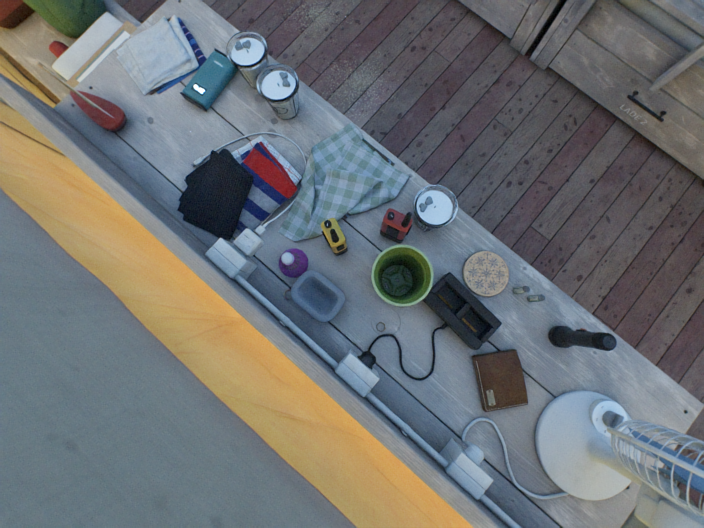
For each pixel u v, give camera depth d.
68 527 0.205
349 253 0.770
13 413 0.239
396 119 1.741
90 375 0.322
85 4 1.219
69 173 0.853
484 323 0.733
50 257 0.446
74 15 1.211
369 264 0.767
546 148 1.717
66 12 1.193
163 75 0.817
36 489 0.210
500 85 1.766
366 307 0.753
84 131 0.814
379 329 0.746
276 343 0.595
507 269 0.754
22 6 1.279
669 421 0.718
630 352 0.738
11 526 0.186
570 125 1.734
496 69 1.779
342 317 0.750
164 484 0.280
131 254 0.693
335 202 0.770
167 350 0.466
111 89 0.829
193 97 0.800
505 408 0.708
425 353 0.739
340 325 0.748
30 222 0.484
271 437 0.492
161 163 0.802
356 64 1.785
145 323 0.502
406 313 0.751
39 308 0.349
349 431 0.766
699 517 0.425
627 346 0.740
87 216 0.692
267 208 0.749
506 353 0.723
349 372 0.619
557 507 0.695
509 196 1.682
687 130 1.528
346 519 0.438
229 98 0.825
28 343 0.300
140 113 0.820
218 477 0.333
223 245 0.653
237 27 1.817
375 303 0.754
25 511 0.196
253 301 0.630
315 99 0.824
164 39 0.827
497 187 1.715
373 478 0.640
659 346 1.578
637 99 1.570
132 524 0.234
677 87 1.423
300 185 0.793
